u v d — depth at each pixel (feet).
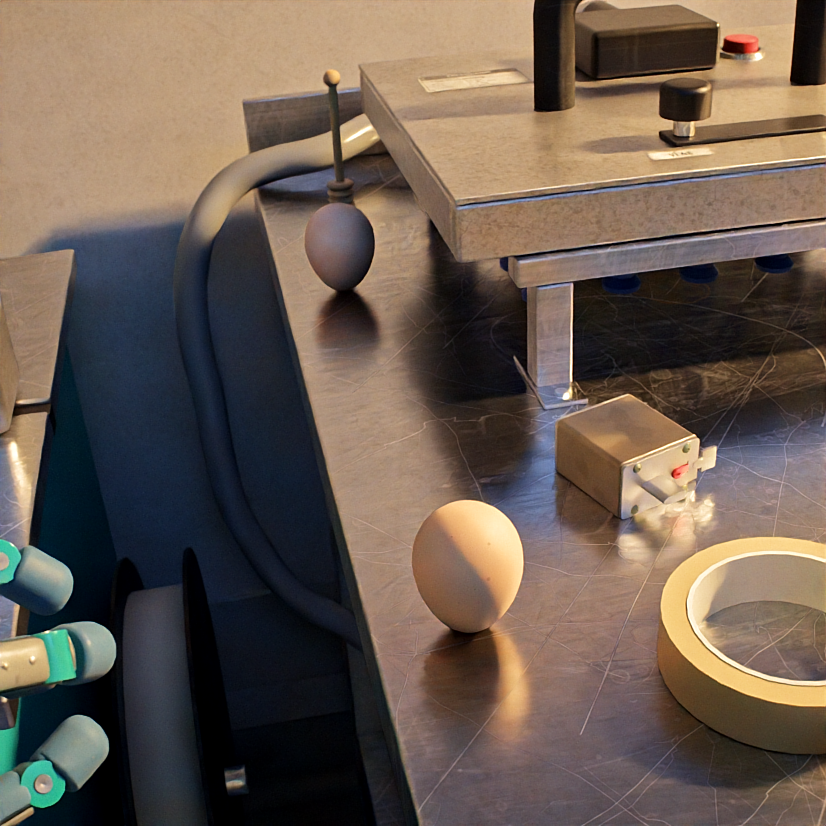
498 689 1.396
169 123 3.372
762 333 2.167
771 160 1.911
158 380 3.775
